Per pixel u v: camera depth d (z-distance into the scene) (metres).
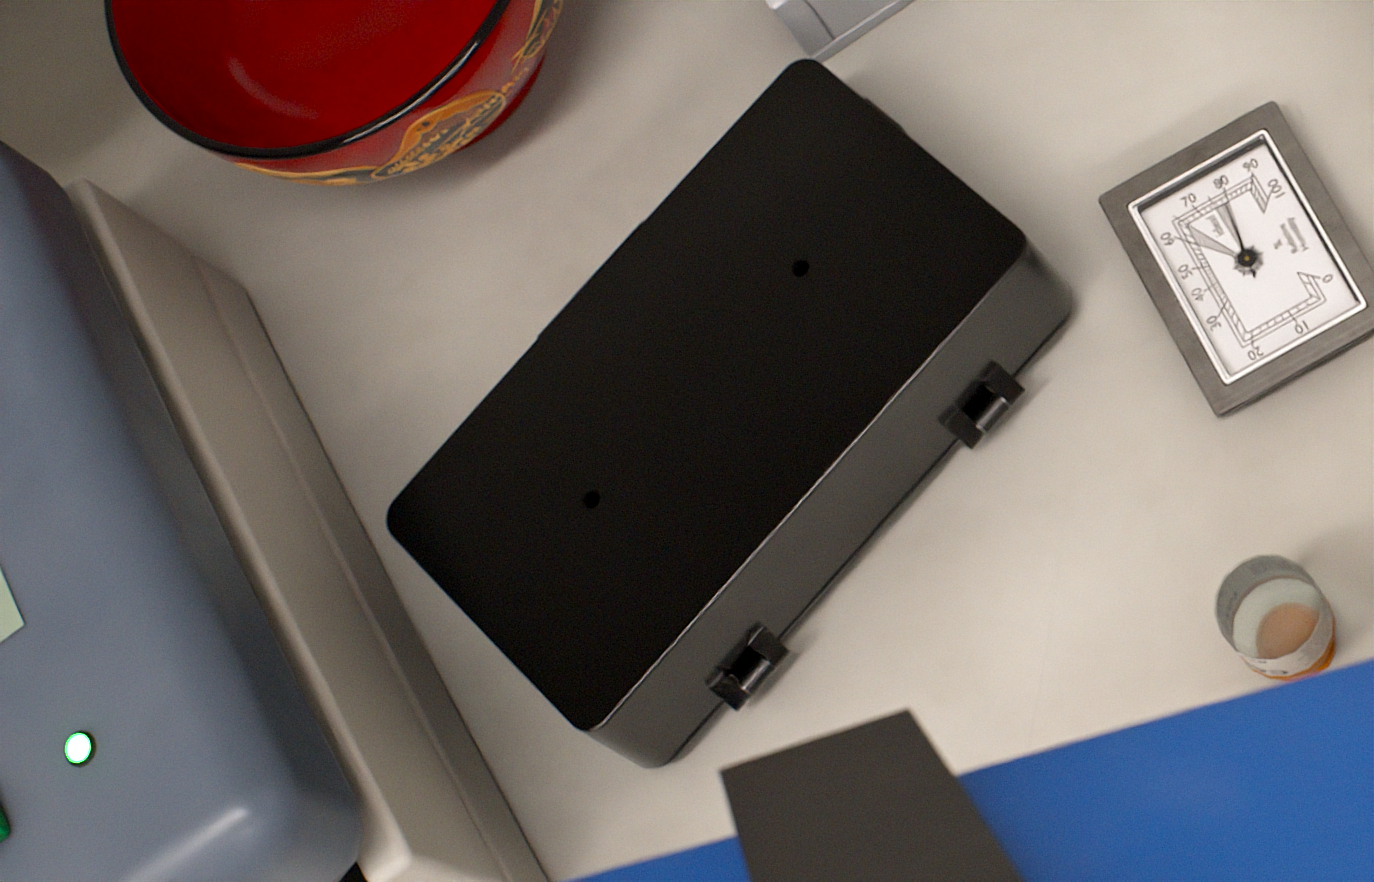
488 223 0.680
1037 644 0.629
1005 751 0.622
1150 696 0.621
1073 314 0.652
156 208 0.696
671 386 0.615
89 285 0.570
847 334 0.612
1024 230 0.660
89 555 0.525
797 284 0.618
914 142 0.626
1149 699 0.621
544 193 0.681
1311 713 0.053
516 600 0.605
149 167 0.700
